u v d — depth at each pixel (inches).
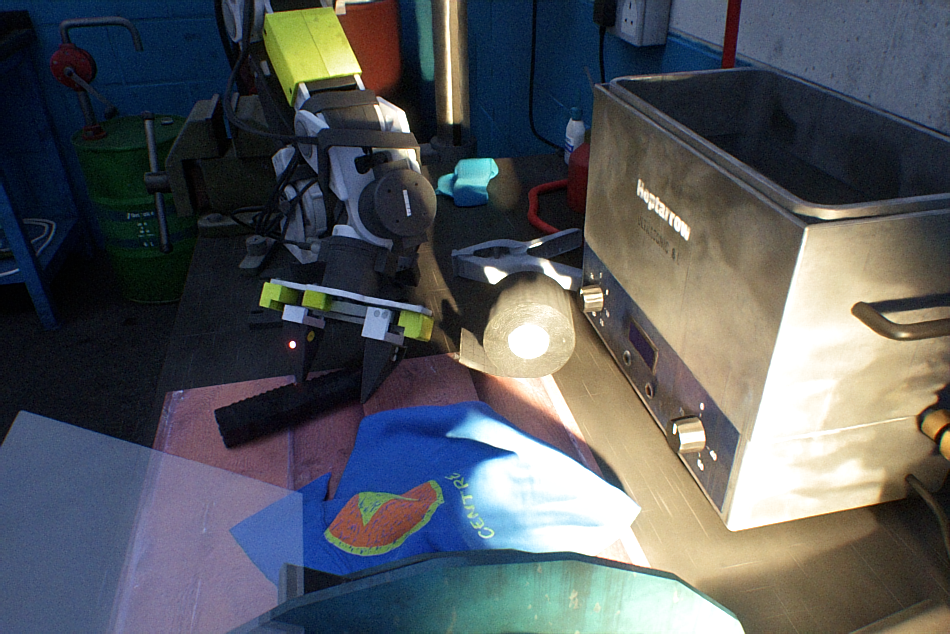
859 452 19.59
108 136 96.54
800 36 29.87
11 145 107.51
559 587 7.50
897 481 20.66
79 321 99.42
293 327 26.28
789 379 17.52
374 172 23.47
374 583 6.90
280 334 30.71
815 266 15.82
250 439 24.93
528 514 21.53
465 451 23.96
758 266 17.14
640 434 24.74
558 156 49.29
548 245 35.88
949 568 19.76
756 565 19.98
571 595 7.62
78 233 110.67
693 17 38.10
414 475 23.08
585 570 7.44
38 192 111.82
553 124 63.98
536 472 22.99
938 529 20.93
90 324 98.67
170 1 102.07
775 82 26.09
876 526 21.07
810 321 16.66
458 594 7.21
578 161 39.56
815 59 29.16
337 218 25.68
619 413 25.73
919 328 15.68
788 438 18.68
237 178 38.93
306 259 30.48
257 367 28.66
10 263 97.87
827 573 19.71
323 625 7.02
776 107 26.22
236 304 32.97
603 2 42.89
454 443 24.23
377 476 23.11
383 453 24.03
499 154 86.00
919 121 24.42
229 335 30.73
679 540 20.79
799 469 19.43
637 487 22.62
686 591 8.03
